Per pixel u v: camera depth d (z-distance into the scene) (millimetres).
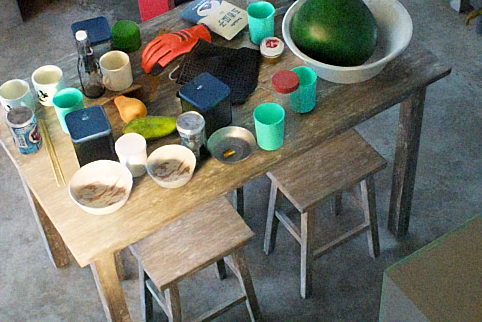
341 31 2328
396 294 792
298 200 2553
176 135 2343
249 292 2672
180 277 2411
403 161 2726
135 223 2161
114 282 2288
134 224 2159
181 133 2211
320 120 2352
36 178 2271
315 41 2351
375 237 2880
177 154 2258
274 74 2254
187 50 2486
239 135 2311
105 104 2431
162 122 2306
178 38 2506
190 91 2284
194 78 2313
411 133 2635
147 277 2649
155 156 2241
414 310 775
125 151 2201
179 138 2335
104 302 2351
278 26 2604
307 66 2488
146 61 2498
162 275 2410
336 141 2693
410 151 2696
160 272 2416
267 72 2481
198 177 2246
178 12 2668
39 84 2384
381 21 2516
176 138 2336
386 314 830
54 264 2979
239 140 2308
